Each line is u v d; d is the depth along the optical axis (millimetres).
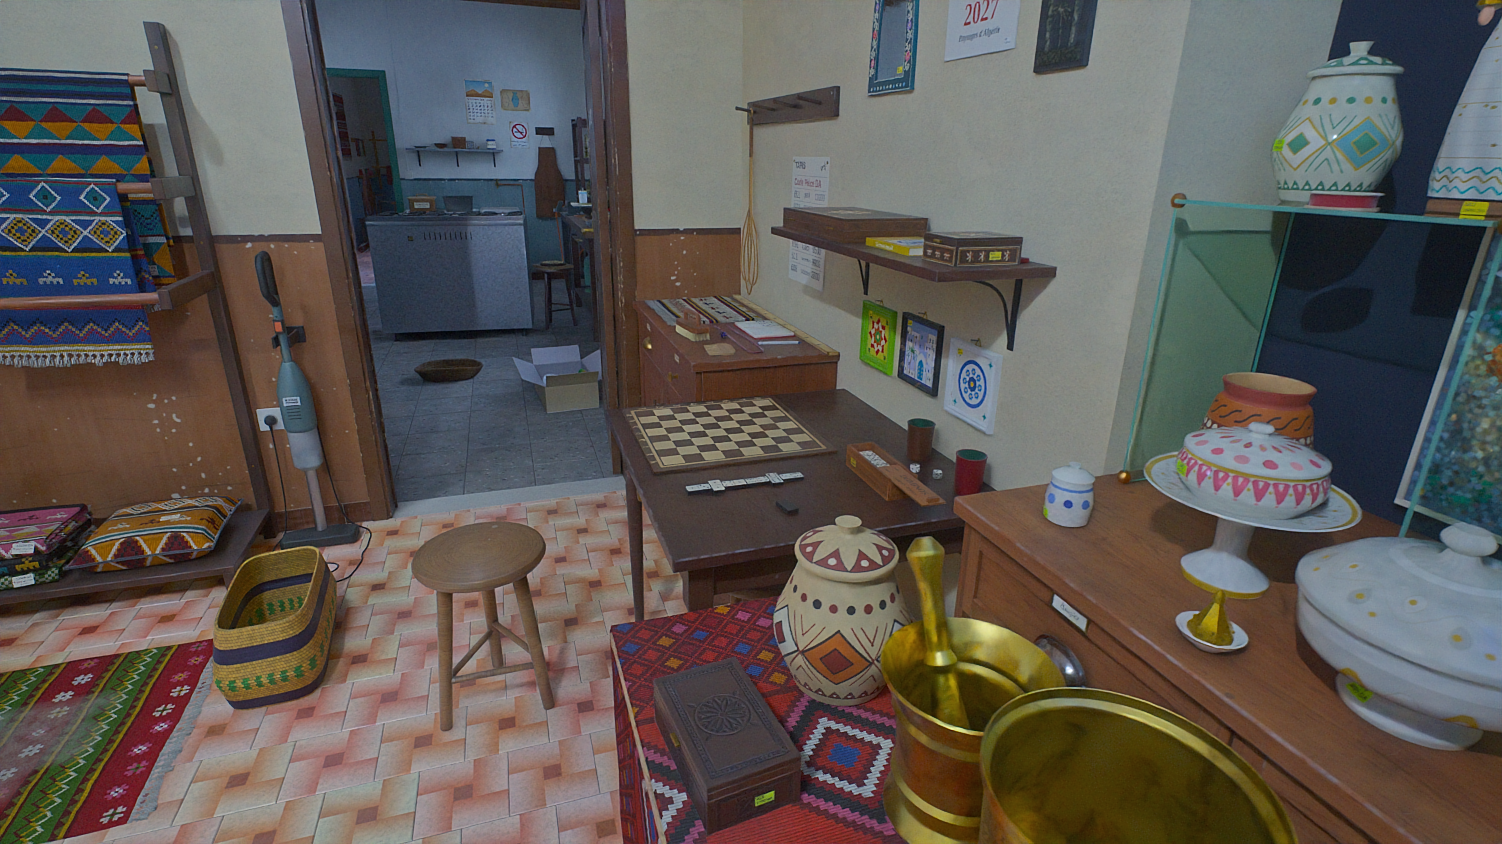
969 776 774
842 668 984
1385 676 654
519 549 1848
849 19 1992
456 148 7734
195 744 1830
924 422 1725
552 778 1749
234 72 2353
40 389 2455
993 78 1452
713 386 2162
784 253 2613
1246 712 727
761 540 1341
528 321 5856
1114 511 1140
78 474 2568
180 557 2364
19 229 2079
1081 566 984
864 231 1641
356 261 2720
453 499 3139
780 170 2574
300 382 2584
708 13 2749
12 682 2023
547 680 1938
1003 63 1420
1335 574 711
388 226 5391
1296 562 1003
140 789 1694
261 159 2449
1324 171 961
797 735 993
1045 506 1109
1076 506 1070
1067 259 1309
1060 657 978
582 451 3668
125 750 1802
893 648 865
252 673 1886
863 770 938
